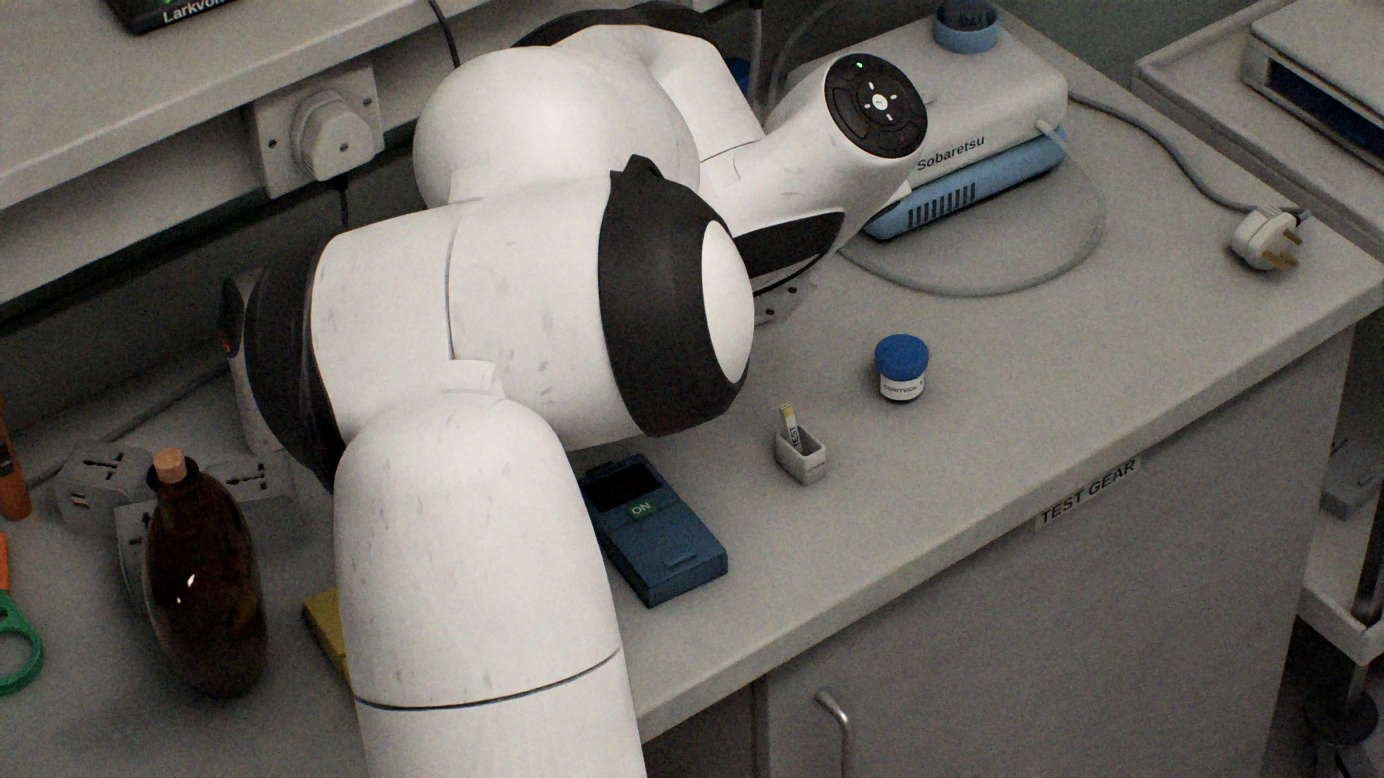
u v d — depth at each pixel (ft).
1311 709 8.046
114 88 4.405
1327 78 6.952
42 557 5.424
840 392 5.754
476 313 3.053
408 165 6.072
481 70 3.327
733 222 4.298
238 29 4.537
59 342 5.684
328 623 5.129
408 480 2.856
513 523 2.870
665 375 3.033
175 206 4.701
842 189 4.362
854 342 5.890
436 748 2.882
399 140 6.093
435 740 2.880
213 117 4.448
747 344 3.142
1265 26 7.124
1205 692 6.899
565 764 2.904
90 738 5.006
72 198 4.530
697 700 5.122
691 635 5.181
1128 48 7.804
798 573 5.309
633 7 4.355
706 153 4.319
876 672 5.649
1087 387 5.734
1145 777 6.979
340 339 3.100
